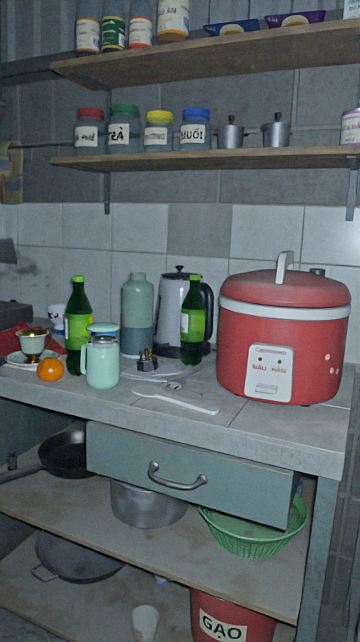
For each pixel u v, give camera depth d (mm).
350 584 1217
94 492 1144
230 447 755
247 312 815
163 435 809
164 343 1146
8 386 957
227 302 860
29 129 1469
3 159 1428
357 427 1189
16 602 1139
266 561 920
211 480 778
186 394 902
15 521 1355
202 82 1199
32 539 1383
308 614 761
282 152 943
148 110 1281
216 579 866
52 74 1507
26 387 934
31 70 1427
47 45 1502
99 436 868
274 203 1177
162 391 891
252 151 969
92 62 1097
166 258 1334
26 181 1512
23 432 1346
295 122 1121
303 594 758
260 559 925
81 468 1175
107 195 1370
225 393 916
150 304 1113
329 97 1075
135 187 1339
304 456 702
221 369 901
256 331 812
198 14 1292
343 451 683
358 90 1033
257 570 893
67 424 1554
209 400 875
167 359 1143
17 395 950
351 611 1102
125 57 1057
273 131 989
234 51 996
